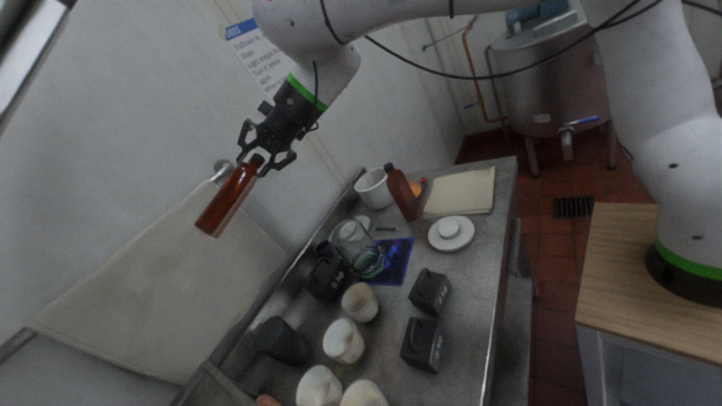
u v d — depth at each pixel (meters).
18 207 0.490
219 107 0.784
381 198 1.006
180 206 0.625
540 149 2.039
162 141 0.669
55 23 0.345
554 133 1.513
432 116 1.986
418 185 0.964
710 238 0.378
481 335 0.515
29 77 0.327
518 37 1.441
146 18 0.663
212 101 0.770
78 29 0.568
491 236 0.678
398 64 1.643
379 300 0.702
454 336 0.539
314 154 1.057
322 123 1.103
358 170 1.230
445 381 0.487
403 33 1.726
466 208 0.790
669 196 0.404
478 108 2.305
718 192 0.348
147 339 0.558
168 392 0.640
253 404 0.440
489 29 1.891
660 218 0.439
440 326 0.537
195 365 0.620
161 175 0.662
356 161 1.256
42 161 0.516
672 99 0.426
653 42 0.398
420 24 1.945
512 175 0.808
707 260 0.400
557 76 1.322
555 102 1.404
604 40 0.432
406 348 0.524
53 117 0.531
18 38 0.321
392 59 1.591
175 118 0.695
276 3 0.357
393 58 1.601
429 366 0.490
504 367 0.962
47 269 0.510
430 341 0.511
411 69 1.776
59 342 0.515
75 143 0.552
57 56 0.542
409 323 0.561
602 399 0.673
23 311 0.485
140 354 0.546
